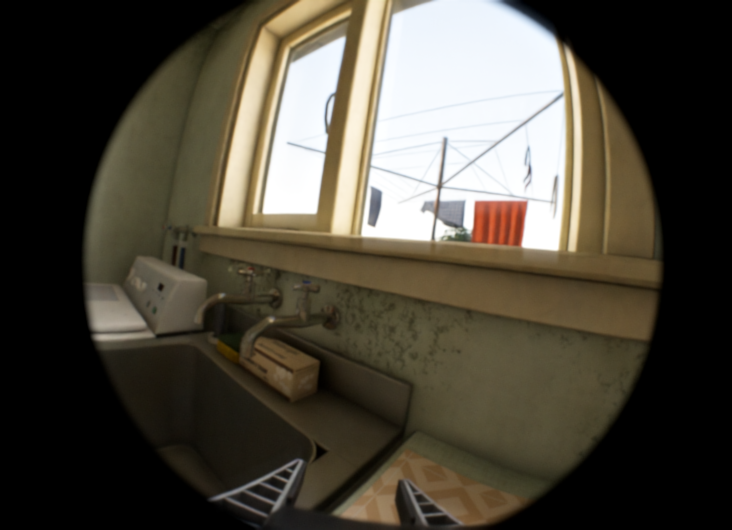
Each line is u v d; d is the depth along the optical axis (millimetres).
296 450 335
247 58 805
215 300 466
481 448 319
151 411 480
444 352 362
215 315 648
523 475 276
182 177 1075
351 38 563
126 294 811
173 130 1116
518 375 305
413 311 394
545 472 269
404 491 97
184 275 653
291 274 566
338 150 553
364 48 559
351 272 449
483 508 222
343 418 377
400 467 284
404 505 89
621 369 239
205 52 1143
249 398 408
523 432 293
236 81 808
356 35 554
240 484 410
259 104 852
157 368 499
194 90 1154
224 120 822
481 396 327
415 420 377
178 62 1042
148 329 570
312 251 509
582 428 254
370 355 433
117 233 983
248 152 850
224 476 444
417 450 322
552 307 277
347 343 463
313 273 503
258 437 386
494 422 314
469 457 313
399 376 399
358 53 548
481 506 225
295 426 341
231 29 1003
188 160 1050
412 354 389
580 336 270
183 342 549
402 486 101
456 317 356
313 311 518
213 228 730
